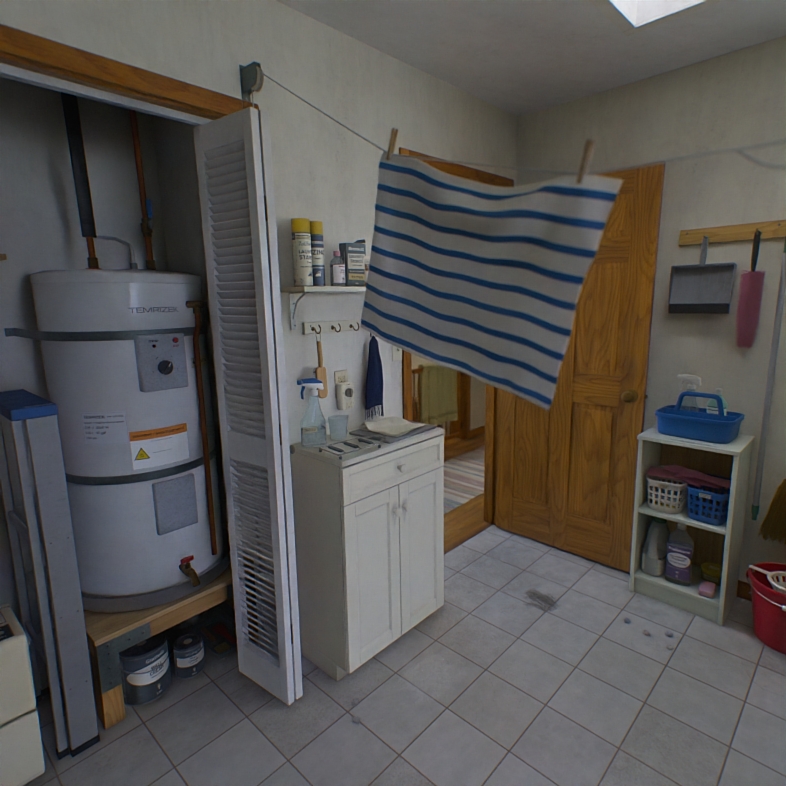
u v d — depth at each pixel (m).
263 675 1.912
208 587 2.013
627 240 2.435
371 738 1.721
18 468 1.505
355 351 2.182
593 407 2.669
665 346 2.535
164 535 1.908
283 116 1.806
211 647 2.174
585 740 1.705
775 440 2.292
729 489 2.394
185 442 1.925
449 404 4.921
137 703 1.883
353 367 2.184
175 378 1.837
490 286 1.120
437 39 2.011
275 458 1.672
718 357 2.390
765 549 2.382
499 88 2.492
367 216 2.144
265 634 2.018
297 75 1.829
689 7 1.831
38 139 2.004
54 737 1.770
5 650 1.490
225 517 2.381
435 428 2.167
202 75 1.590
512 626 2.272
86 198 1.799
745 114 2.203
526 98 2.628
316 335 2.019
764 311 2.250
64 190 2.080
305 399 2.016
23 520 1.739
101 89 1.427
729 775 1.591
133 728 1.792
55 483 1.556
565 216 0.969
